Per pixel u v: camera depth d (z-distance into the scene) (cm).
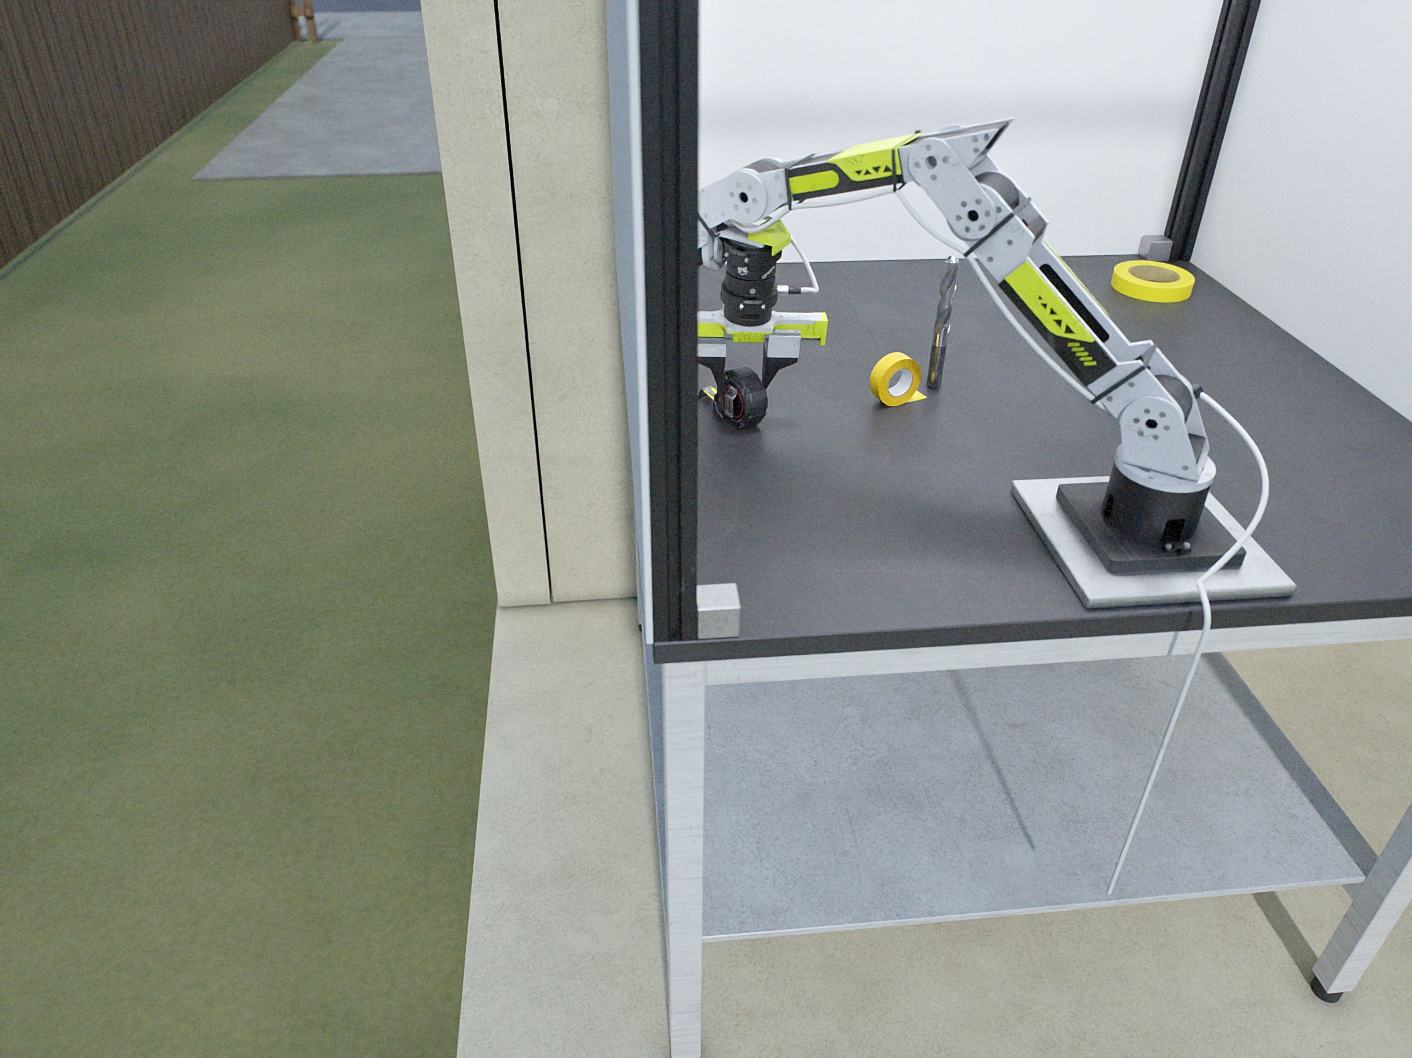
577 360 188.9
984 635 96.8
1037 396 134.8
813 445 123.5
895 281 168.6
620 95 90.9
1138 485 100.2
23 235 487.7
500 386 189.5
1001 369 141.5
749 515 110.9
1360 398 135.4
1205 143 166.8
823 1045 140.3
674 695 98.5
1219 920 156.8
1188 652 102.3
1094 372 98.2
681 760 103.6
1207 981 148.4
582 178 170.7
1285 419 130.3
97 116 568.2
